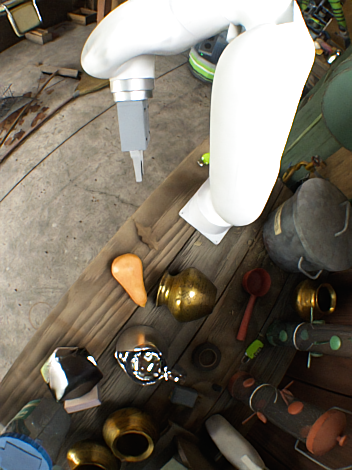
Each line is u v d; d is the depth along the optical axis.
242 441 0.328
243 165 0.218
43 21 1.652
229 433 0.360
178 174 0.611
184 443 0.385
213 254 0.571
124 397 0.428
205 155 0.635
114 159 1.483
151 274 0.521
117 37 0.200
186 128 1.707
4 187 1.243
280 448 0.410
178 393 0.431
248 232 0.614
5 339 1.015
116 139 1.531
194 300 0.414
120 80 0.299
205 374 0.483
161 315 0.501
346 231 0.460
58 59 1.654
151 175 1.514
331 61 1.172
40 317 1.110
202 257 0.562
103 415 0.403
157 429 0.360
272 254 0.589
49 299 1.151
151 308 0.500
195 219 0.552
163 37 0.205
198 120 1.765
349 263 0.453
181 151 1.629
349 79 0.465
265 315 0.559
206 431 0.416
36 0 1.346
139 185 1.473
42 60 1.612
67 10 1.763
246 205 0.275
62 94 1.543
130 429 0.328
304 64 0.141
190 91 1.858
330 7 3.330
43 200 1.291
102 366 0.438
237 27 0.190
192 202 0.554
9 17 1.207
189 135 1.692
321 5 3.237
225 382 0.487
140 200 1.446
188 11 0.173
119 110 0.323
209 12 0.167
